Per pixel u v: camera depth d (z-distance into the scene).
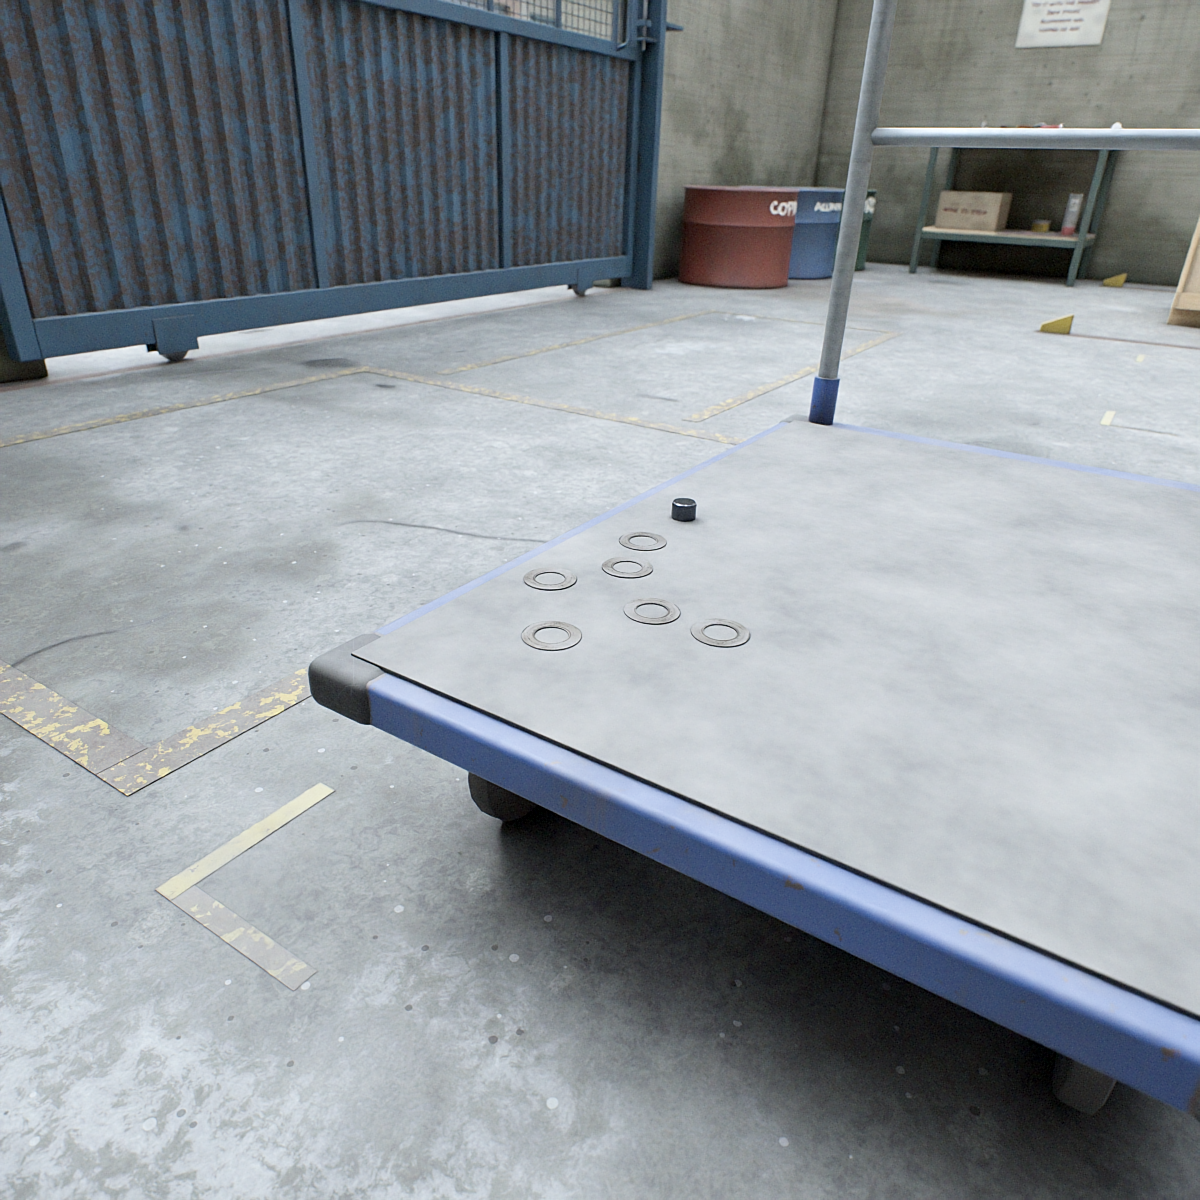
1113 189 4.967
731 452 1.099
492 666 0.603
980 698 0.585
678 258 4.619
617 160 3.799
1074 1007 0.376
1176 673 0.623
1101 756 0.529
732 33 4.459
